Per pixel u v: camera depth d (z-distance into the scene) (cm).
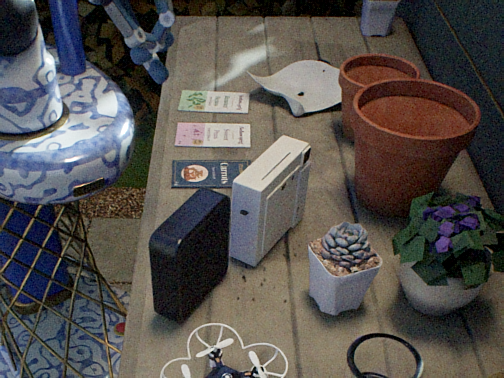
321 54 124.3
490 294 77.4
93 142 103.8
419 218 69.2
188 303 73.0
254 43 128.1
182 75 118.6
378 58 99.9
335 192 92.4
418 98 87.7
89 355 152.4
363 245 69.6
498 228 66.7
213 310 75.9
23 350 153.7
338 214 88.7
